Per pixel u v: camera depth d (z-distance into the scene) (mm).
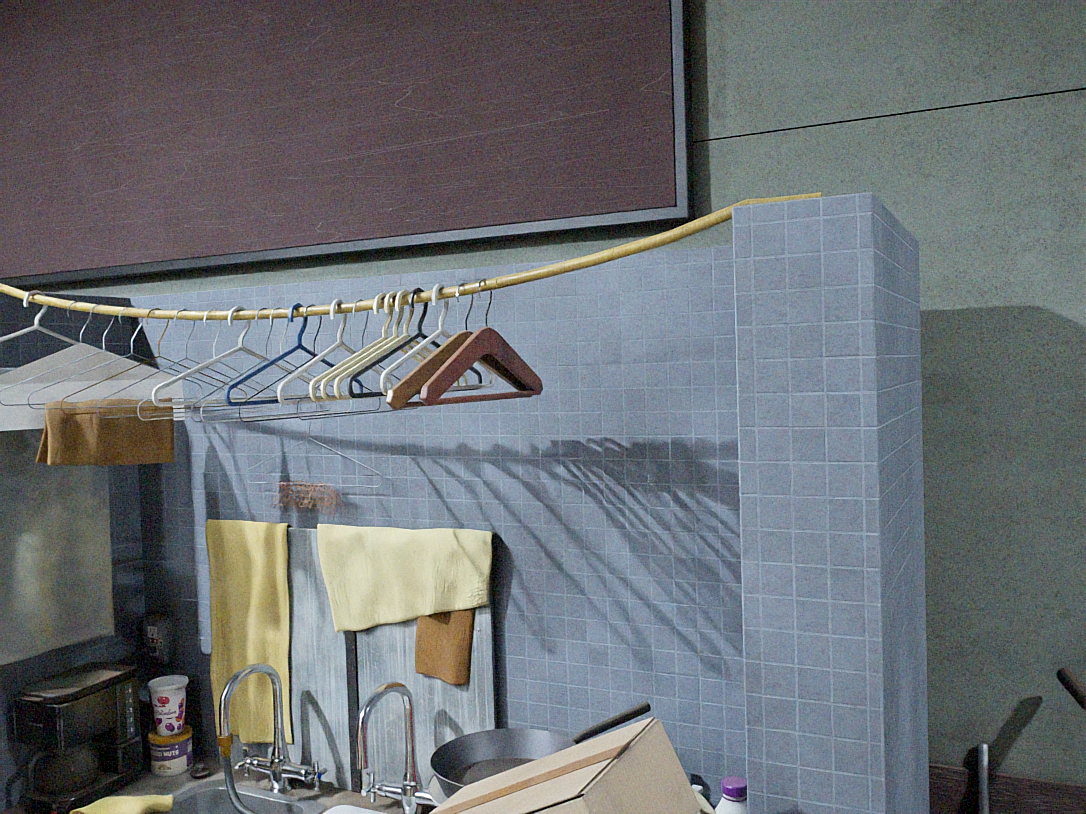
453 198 2477
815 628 1343
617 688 1982
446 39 2464
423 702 2164
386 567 2174
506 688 2098
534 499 2046
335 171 2637
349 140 2612
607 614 1984
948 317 2023
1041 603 1970
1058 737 1968
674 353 1895
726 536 1865
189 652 2514
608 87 2276
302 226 2696
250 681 2348
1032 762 1991
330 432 2278
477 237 2456
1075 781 1958
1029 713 1990
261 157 2750
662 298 1900
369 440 2229
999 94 1962
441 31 2470
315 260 2749
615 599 1974
